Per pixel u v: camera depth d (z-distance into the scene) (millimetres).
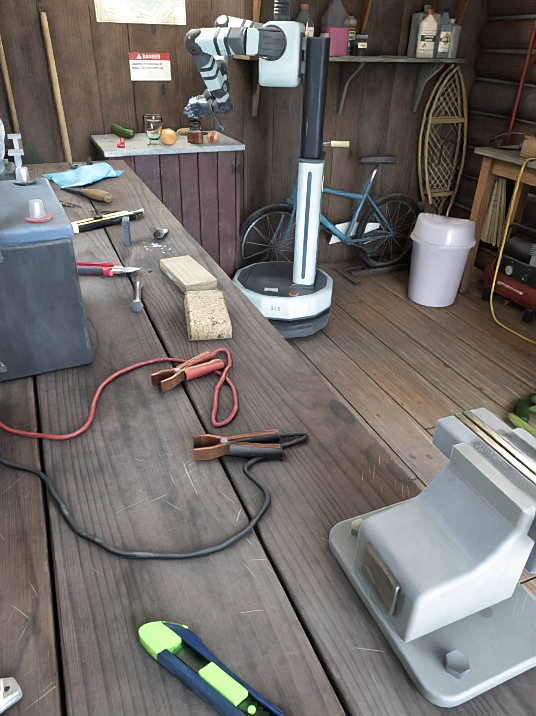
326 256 3552
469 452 423
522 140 3058
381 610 424
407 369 2453
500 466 409
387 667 400
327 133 3126
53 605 446
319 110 2207
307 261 2539
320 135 2265
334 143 2752
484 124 3299
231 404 679
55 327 702
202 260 1108
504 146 2892
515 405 2231
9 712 367
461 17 3043
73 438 615
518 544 389
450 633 409
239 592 450
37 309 680
